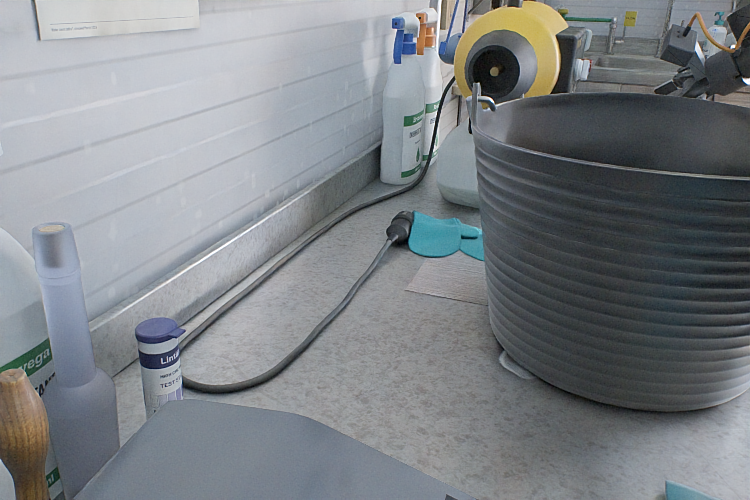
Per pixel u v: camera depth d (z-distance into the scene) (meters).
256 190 0.884
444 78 1.683
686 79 1.271
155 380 0.512
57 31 0.541
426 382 0.635
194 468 0.319
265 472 0.317
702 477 0.530
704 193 0.482
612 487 0.516
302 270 0.855
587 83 2.536
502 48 0.917
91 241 0.617
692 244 0.505
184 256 0.756
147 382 0.514
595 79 2.514
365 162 1.159
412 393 0.618
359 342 0.698
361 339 0.703
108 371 0.619
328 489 0.320
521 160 0.546
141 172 0.665
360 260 0.889
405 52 1.137
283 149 0.937
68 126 0.570
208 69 0.742
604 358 0.580
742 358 0.576
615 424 0.587
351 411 0.591
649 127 0.773
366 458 0.345
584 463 0.539
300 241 0.943
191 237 0.763
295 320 0.736
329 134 1.076
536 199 0.551
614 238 0.521
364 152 1.161
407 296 0.797
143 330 0.504
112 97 0.612
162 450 0.332
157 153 0.683
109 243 0.639
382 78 1.264
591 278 0.548
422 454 0.542
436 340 0.706
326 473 0.328
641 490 0.514
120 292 0.665
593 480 0.522
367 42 1.165
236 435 0.341
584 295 0.559
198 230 0.774
